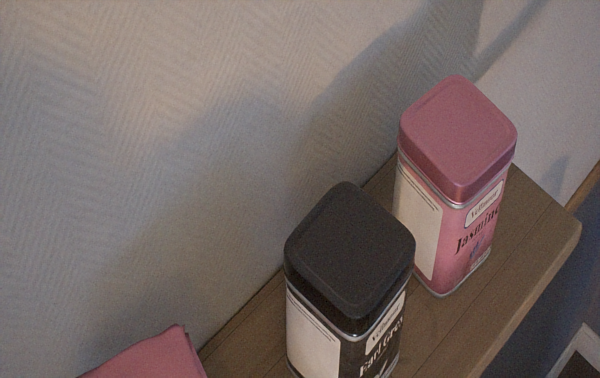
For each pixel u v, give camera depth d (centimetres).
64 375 54.8
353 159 72.9
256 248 67.0
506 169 64.5
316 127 65.6
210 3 49.4
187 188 56.1
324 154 68.5
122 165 49.9
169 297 60.5
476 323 68.2
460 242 65.5
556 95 110.9
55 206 47.0
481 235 67.9
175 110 51.5
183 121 52.6
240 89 55.7
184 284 61.2
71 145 45.8
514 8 85.7
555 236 73.0
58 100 43.6
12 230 45.2
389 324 60.0
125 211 52.1
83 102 45.1
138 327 59.1
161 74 49.0
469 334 67.6
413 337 67.5
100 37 43.9
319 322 58.1
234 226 62.9
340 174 72.3
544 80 104.0
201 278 62.7
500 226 73.6
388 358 63.5
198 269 61.8
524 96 100.7
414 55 72.9
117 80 46.3
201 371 50.4
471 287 70.1
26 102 41.9
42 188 45.5
